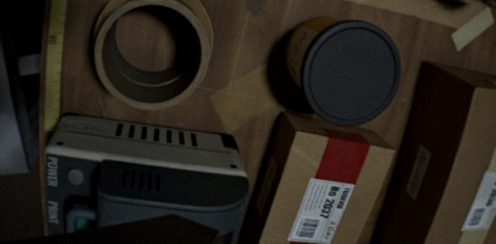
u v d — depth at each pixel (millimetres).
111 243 60
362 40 343
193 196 311
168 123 430
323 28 357
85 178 337
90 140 353
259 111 442
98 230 63
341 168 417
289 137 408
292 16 411
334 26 334
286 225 431
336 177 420
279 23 411
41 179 427
